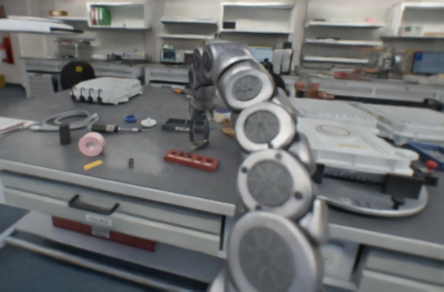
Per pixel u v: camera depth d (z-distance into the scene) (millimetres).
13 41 4870
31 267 1106
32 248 1047
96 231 1071
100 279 1065
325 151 508
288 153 237
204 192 502
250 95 304
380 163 487
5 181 645
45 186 611
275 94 300
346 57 3304
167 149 700
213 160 611
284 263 187
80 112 974
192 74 533
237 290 198
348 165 495
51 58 3855
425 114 908
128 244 1038
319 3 3384
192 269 954
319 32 3424
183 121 927
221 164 625
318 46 3474
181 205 498
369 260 446
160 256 1006
